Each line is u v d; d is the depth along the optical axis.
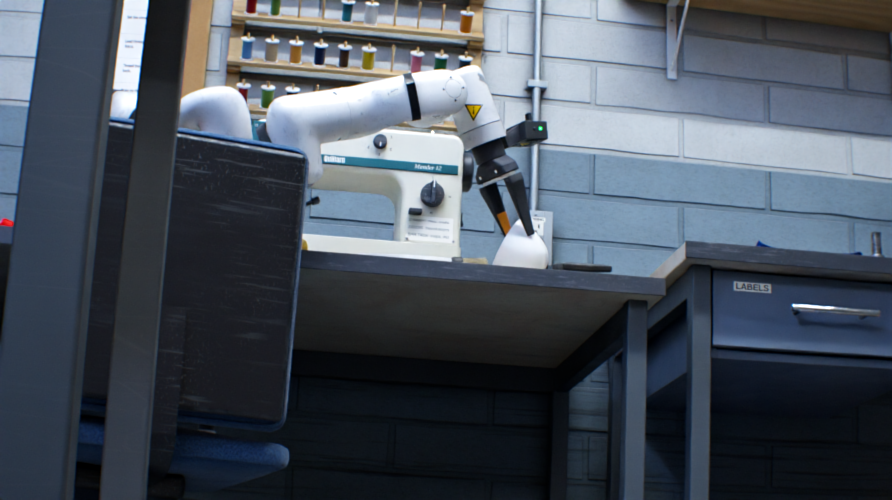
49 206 0.667
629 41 3.455
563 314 2.720
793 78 3.493
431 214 2.793
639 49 3.453
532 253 2.616
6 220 2.548
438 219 2.792
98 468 2.268
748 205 3.395
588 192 3.349
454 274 2.523
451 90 2.535
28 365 0.648
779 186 3.418
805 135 3.462
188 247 2.248
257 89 3.300
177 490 2.308
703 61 3.469
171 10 1.266
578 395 3.229
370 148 2.808
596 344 2.819
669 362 2.911
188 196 2.259
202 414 2.249
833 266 2.668
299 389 3.148
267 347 2.274
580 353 2.950
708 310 2.648
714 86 3.458
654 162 3.388
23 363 0.648
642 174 3.377
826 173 3.448
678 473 3.218
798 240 3.391
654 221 3.354
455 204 2.804
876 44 3.551
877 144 3.483
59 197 0.669
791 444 3.272
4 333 0.650
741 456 3.247
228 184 2.286
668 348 2.926
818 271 2.682
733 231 3.374
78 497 2.385
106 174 2.215
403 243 2.748
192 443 2.254
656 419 3.240
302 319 2.849
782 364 2.695
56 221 0.666
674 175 3.387
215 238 2.266
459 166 2.825
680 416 3.253
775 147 3.443
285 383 2.307
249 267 2.280
